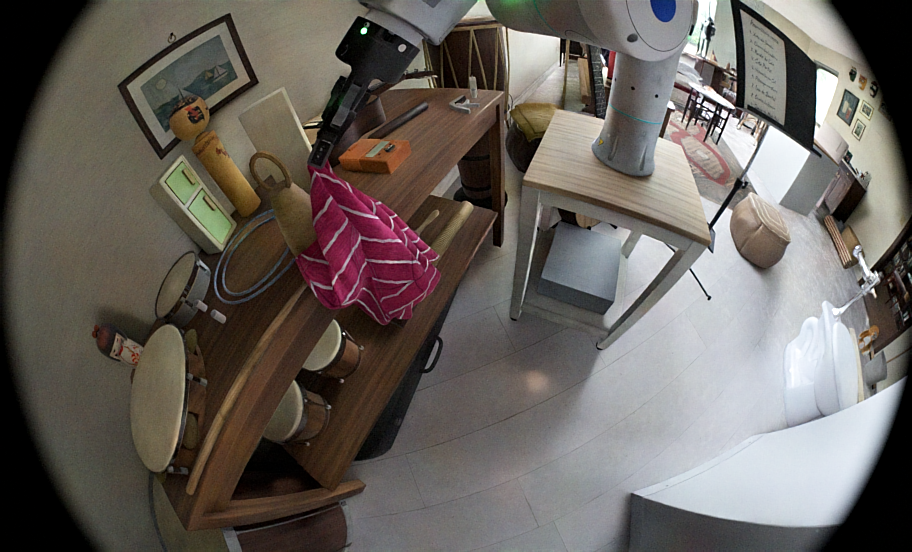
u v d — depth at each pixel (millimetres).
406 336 776
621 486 578
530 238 587
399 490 678
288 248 363
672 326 863
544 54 2315
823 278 662
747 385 614
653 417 689
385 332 790
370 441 670
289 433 476
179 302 283
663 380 755
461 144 568
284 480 521
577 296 786
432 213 1019
